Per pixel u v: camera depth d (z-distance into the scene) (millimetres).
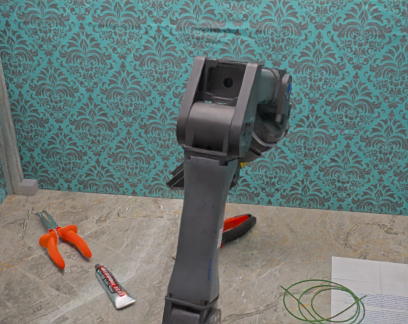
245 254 1172
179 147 1261
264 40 1118
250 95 784
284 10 1085
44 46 1185
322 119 1184
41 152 1315
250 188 1289
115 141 1275
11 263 1157
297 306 1056
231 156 804
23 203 1321
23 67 1215
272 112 1070
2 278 1123
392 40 1086
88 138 1280
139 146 1273
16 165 1313
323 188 1264
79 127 1269
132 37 1151
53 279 1119
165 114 1225
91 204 1316
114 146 1281
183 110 797
